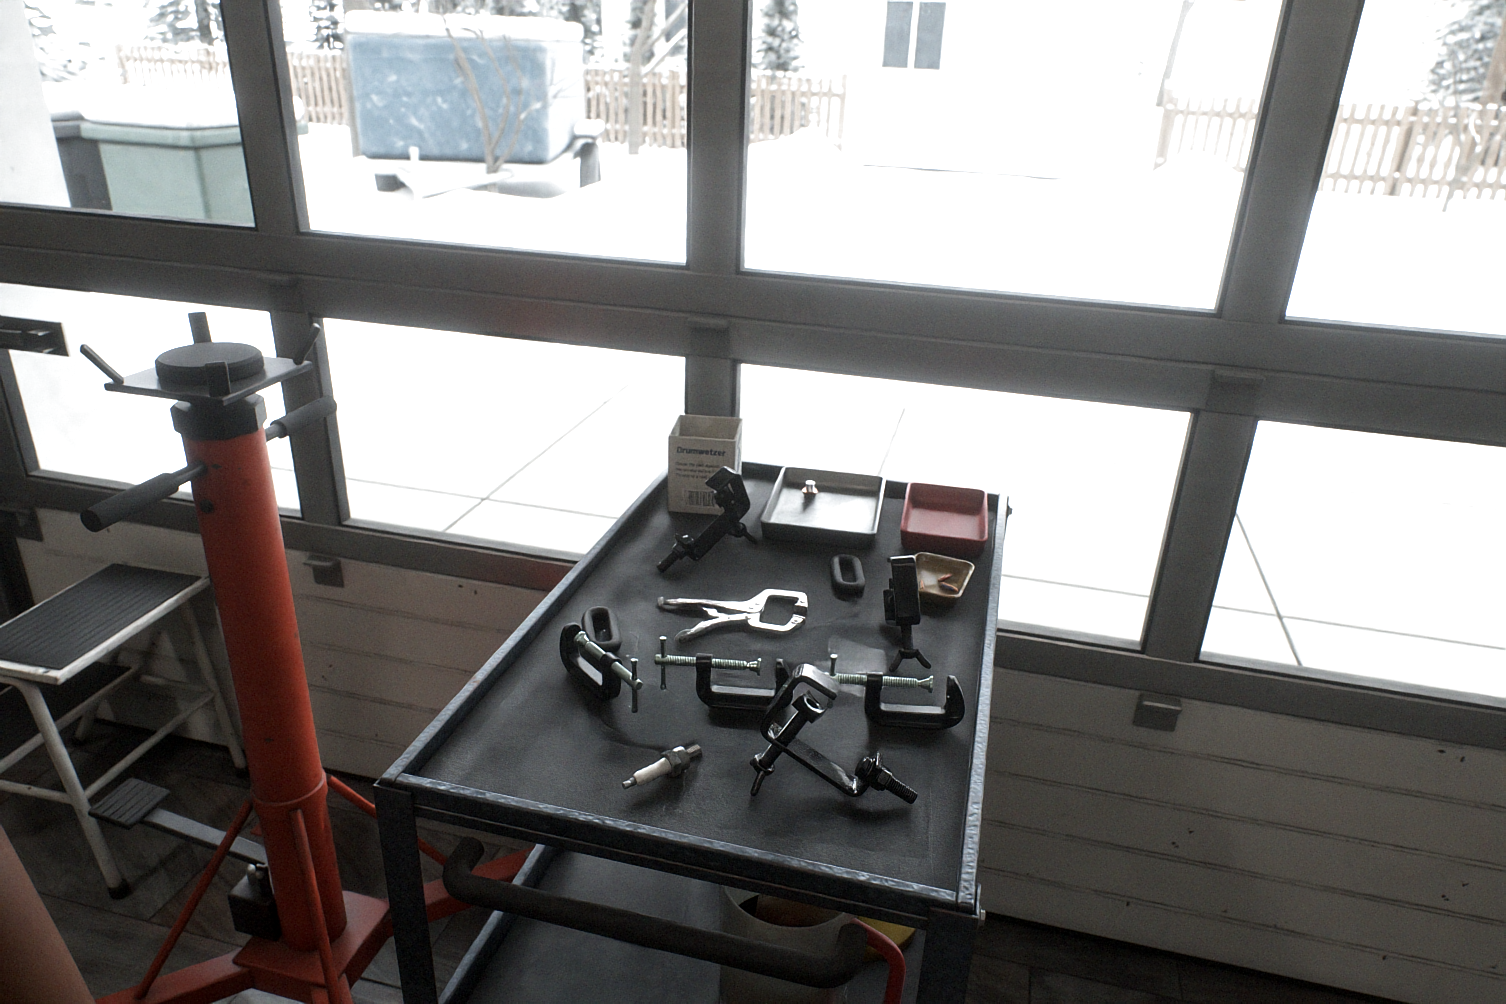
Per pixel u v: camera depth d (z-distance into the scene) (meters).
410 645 1.947
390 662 1.977
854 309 1.479
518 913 0.791
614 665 0.960
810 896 0.784
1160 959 1.797
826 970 0.740
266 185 1.641
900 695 1.022
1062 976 1.756
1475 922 1.609
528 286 1.594
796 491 1.467
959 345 1.461
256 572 1.296
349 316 1.699
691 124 1.437
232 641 1.329
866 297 1.467
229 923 1.795
